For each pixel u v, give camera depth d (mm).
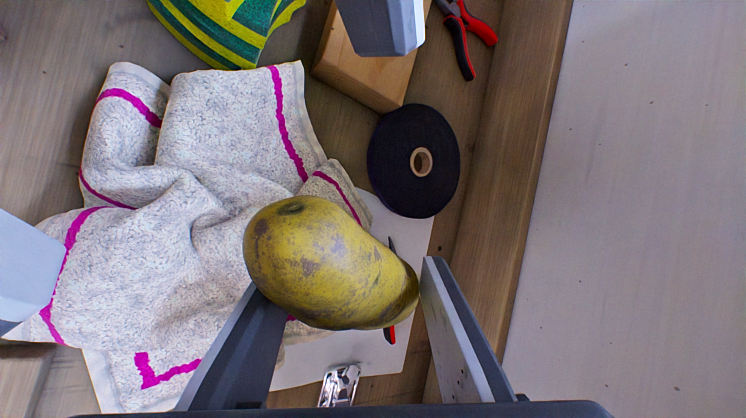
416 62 311
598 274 243
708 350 183
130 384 198
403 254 323
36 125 167
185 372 214
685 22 227
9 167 163
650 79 240
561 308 263
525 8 344
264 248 58
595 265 246
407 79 261
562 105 302
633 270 224
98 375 188
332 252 61
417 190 308
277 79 201
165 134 165
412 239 328
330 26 223
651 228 220
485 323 303
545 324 272
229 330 71
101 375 189
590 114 275
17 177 165
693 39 221
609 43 274
